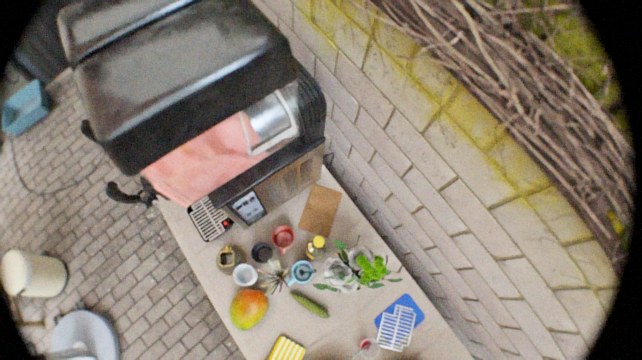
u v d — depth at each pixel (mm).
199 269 1122
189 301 1763
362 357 1025
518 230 604
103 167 2053
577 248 480
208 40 450
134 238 1885
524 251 621
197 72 425
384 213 1258
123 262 1832
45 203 1952
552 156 393
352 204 1218
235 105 503
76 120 2189
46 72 2757
